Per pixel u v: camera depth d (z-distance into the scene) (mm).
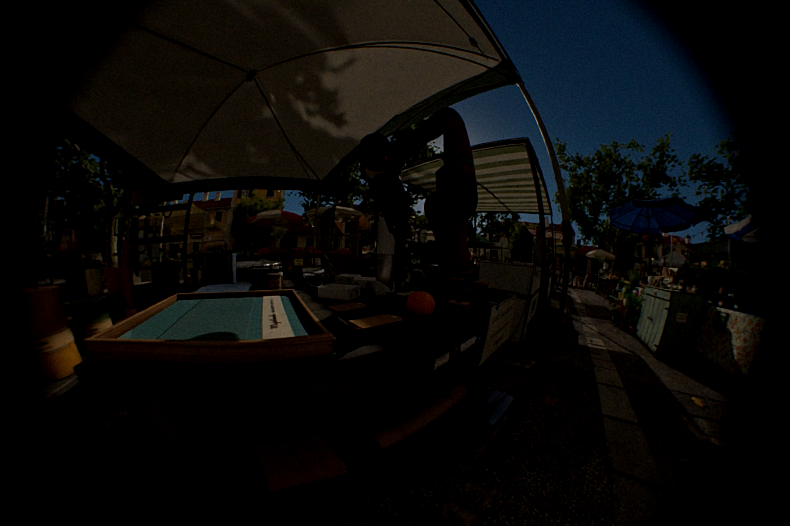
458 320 363
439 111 493
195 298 258
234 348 135
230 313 233
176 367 70
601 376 549
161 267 842
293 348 182
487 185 2718
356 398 732
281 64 504
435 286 728
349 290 492
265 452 264
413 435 517
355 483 353
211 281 430
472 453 492
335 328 303
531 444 397
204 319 176
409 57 496
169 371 59
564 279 424
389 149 412
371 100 970
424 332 305
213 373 102
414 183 3388
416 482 368
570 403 522
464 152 468
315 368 185
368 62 570
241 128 1038
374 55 505
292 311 311
